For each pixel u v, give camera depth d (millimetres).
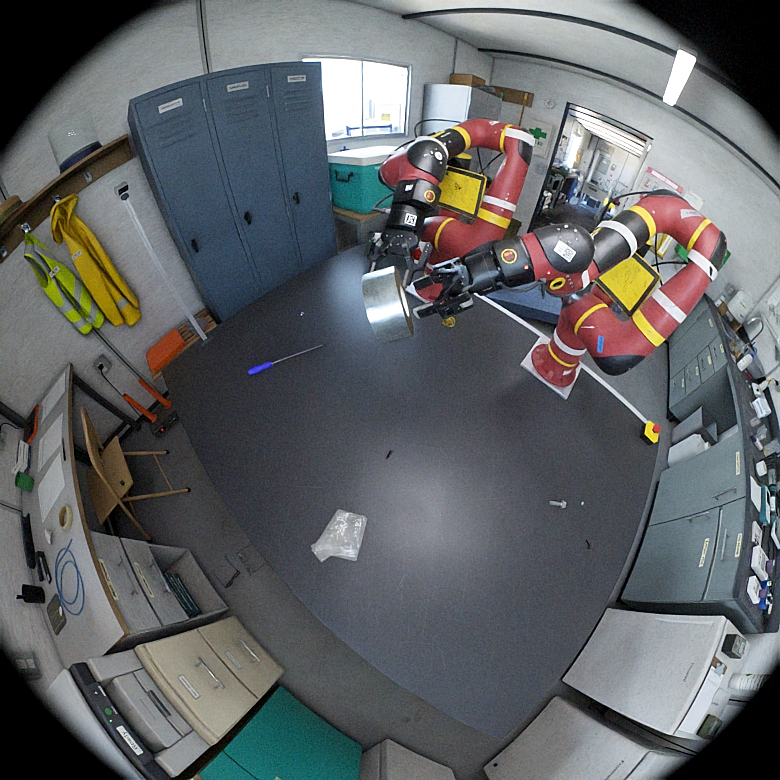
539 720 600
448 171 670
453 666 457
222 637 732
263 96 579
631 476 721
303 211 1241
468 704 387
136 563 625
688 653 288
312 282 1168
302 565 592
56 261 470
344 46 691
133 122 311
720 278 1234
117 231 726
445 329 1024
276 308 1071
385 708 762
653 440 751
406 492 708
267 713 507
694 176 849
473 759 523
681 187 1047
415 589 574
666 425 1642
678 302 351
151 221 861
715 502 675
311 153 989
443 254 920
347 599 554
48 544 356
